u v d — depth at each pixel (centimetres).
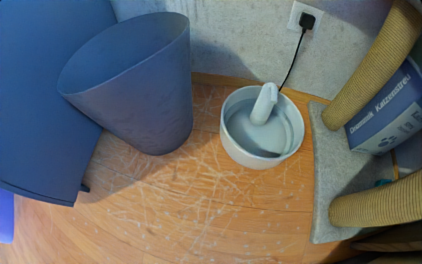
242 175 37.7
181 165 39.4
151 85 18.0
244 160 33.4
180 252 28.4
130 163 39.7
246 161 33.2
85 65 23.7
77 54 20.5
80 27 20.4
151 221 32.1
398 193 8.8
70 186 27.0
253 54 39.6
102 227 29.9
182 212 33.5
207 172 38.3
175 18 24.3
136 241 29.1
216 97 50.2
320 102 46.1
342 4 16.0
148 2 28.4
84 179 36.6
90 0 18.5
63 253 22.1
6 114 8.1
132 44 31.0
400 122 16.2
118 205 33.6
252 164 33.3
